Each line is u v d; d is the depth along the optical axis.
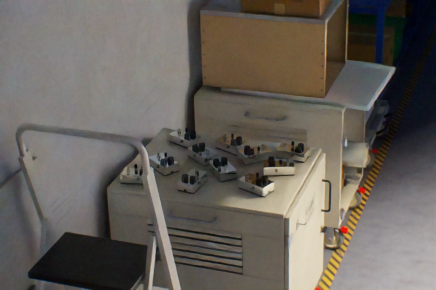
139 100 3.950
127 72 3.801
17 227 3.122
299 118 4.281
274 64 4.288
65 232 3.220
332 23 4.598
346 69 4.588
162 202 3.563
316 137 4.292
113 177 3.797
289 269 3.507
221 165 3.677
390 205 4.957
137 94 3.923
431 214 4.862
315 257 3.931
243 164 3.764
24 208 3.150
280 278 3.526
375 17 6.627
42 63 3.146
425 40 7.186
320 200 3.886
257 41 4.268
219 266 3.596
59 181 3.363
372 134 5.280
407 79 6.501
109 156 3.737
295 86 4.298
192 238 3.627
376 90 4.363
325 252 4.570
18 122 3.046
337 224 4.448
